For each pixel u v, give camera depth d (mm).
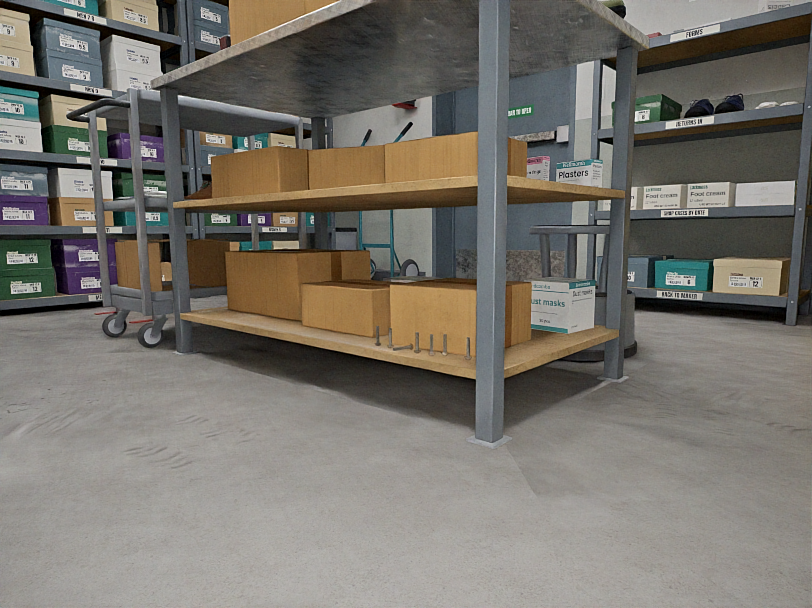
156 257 1963
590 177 1388
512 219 3915
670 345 1956
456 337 1187
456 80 1684
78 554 704
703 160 2887
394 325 1293
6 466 974
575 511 803
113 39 3035
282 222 3946
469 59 1480
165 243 3696
